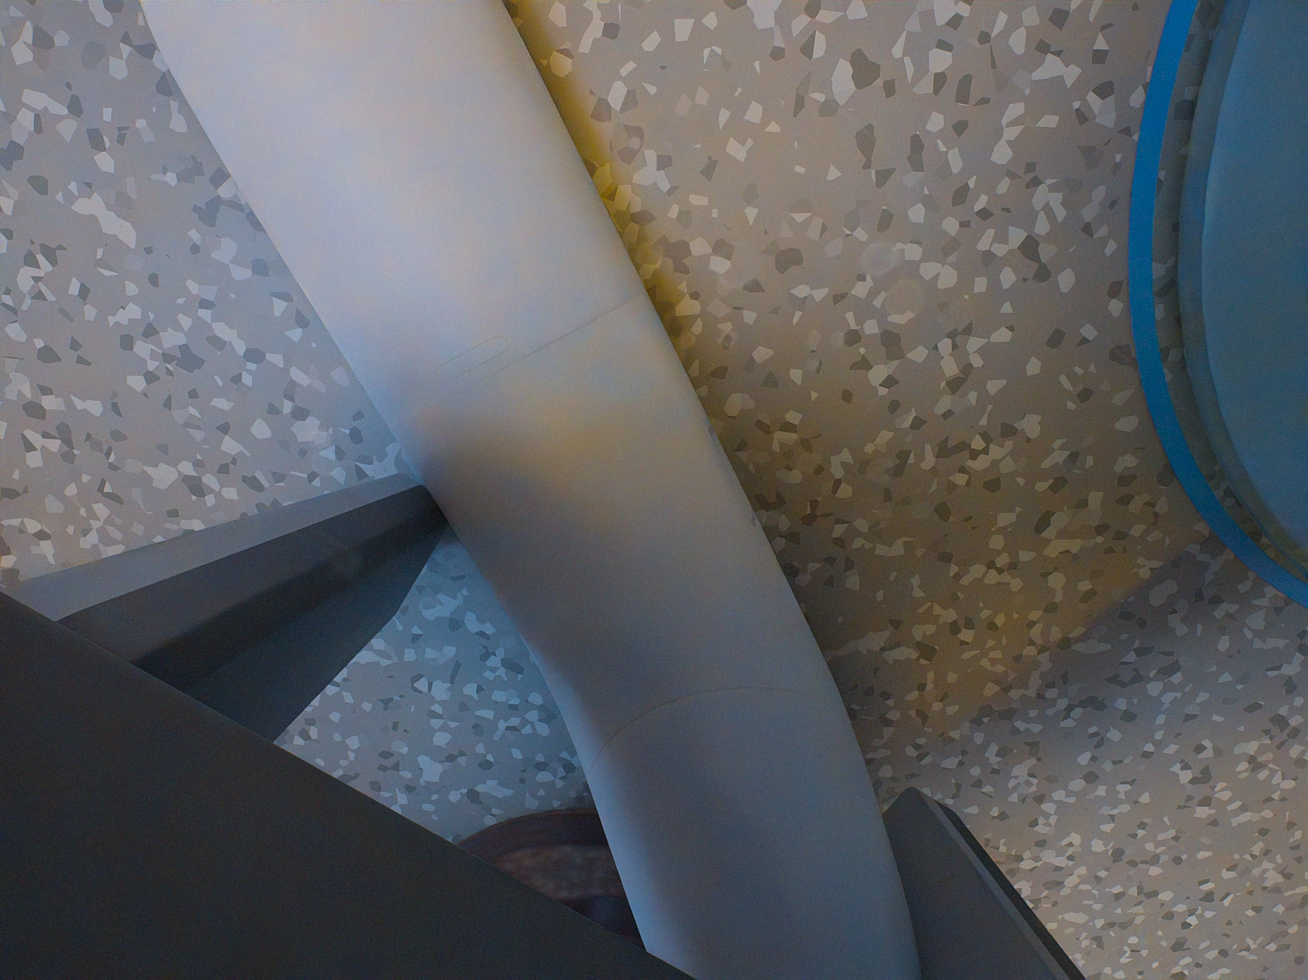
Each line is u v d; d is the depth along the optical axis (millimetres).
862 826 67
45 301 82
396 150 55
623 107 75
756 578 74
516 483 63
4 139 76
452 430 63
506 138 59
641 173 77
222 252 80
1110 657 101
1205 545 94
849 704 104
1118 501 92
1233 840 114
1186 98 74
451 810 111
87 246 80
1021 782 109
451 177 56
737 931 60
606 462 64
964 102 74
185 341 84
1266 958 124
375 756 107
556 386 61
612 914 93
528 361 60
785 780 65
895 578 96
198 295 82
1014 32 72
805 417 87
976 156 76
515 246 59
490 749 107
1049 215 79
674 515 67
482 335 59
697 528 69
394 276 57
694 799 65
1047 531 93
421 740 106
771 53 73
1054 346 84
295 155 55
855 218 79
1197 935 122
